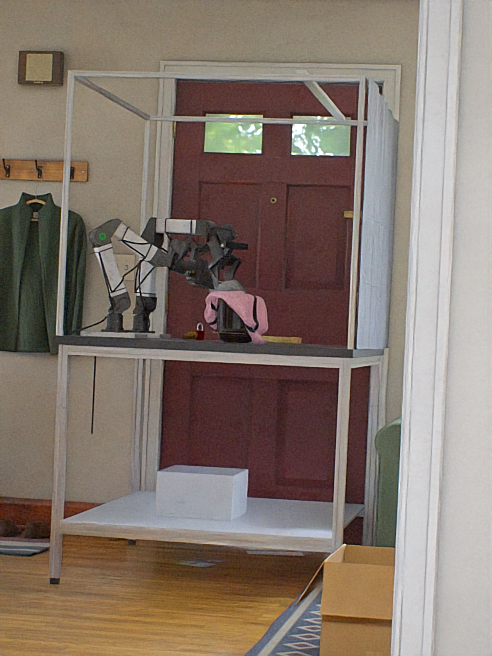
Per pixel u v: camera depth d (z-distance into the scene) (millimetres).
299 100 7311
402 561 2913
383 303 6660
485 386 2906
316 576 4741
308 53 7302
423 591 2906
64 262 5980
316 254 7297
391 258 7001
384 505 6270
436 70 2912
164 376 7400
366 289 5984
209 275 6485
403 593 2916
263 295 7330
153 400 7390
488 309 2906
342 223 7283
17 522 7486
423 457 2909
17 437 7506
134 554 6859
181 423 7386
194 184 7386
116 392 7432
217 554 6973
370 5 7259
